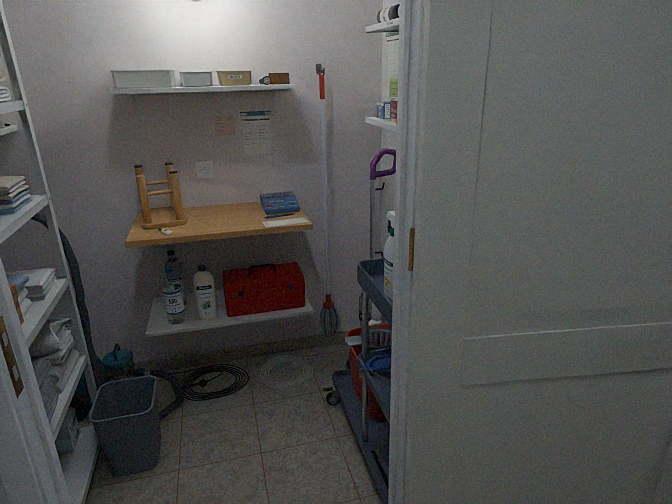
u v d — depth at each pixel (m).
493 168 0.980
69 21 1.994
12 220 1.427
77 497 1.743
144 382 2.084
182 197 2.348
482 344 1.126
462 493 1.295
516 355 1.148
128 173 2.249
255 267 2.301
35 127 2.092
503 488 1.302
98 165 2.206
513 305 1.099
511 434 1.237
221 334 2.654
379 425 1.994
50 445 1.078
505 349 1.138
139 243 1.919
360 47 2.317
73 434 1.967
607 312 1.138
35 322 1.508
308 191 2.498
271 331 2.726
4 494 1.036
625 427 1.273
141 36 2.075
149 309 2.501
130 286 2.434
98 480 1.940
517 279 1.076
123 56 2.083
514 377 1.171
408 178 1.047
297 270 2.341
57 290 1.727
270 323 2.707
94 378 2.155
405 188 1.070
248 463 2.002
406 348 1.177
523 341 1.136
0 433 0.975
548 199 1.015
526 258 1.060
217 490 1.878
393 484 1.382
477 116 0.934
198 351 2.654
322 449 2.066
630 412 1.256
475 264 1.056
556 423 1.241
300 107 2.342
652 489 1.375
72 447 1.944
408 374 1.199
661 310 1.155
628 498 1.370
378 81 2.395
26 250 2.254
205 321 2.234
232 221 2.131
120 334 2.508
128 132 2.190
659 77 0.950
